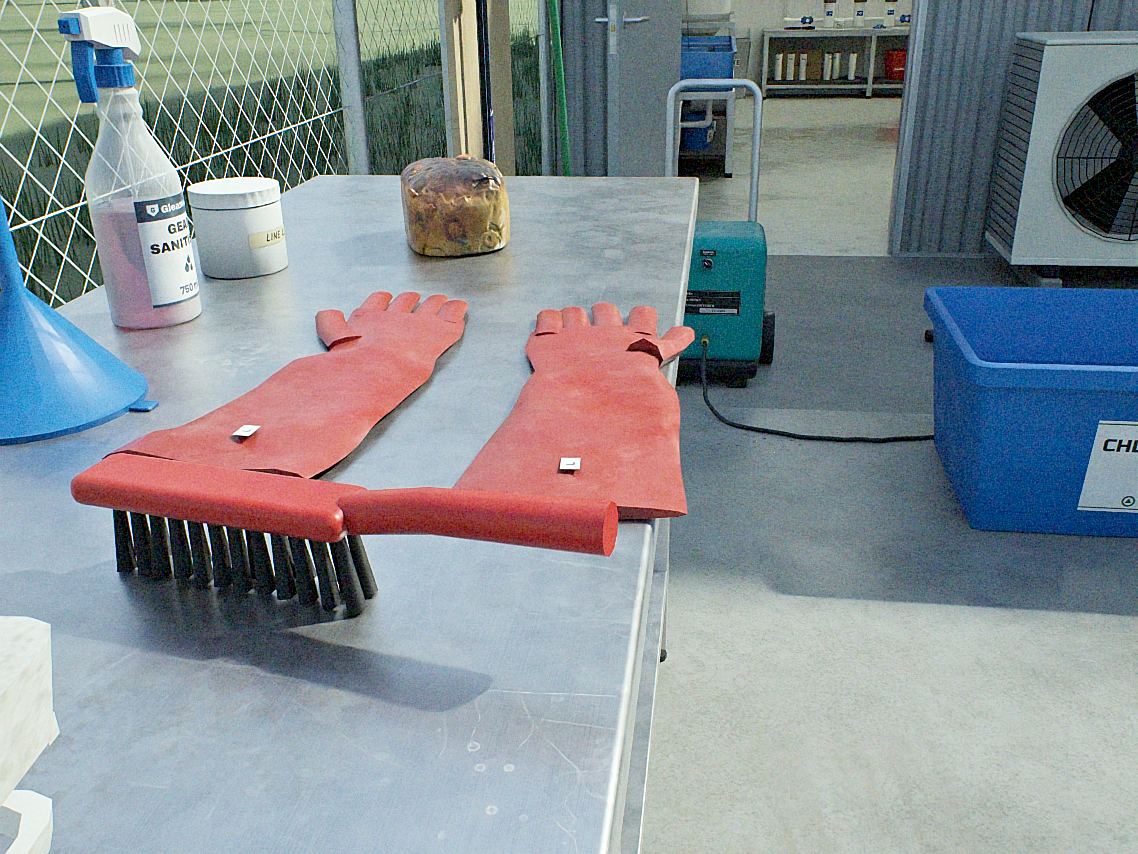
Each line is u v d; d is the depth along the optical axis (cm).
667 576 185.9
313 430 71.2
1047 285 395.2
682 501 62.6
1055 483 227.5
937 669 190.4
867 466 267.8
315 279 112.1
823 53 1024.3
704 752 171.4
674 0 413.6
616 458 66.7
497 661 49.4
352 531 50.9
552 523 47.0
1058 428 220.9
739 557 227.7
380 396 77.6
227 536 55.9
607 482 64.2
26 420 74.1
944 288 266.1
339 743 44.3
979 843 152.8
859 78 1012.2
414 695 47.2
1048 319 264.8
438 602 54.1
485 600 54.2
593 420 72.4
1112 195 389.5
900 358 340.4
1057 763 167.7
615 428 71.2
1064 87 370.2
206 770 43.0
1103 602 209.3
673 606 210.7
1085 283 414.7
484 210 117.9
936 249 462.5
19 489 67.1
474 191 117.7
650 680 156.9
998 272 432.0
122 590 55.8
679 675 190.2
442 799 41.2
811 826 156.3
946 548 229.6
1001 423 222.2
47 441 74.0
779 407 304.6
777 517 243.9
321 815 40.6
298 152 699.5
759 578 219.8
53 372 75.8
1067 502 229.4
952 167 450.0
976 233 457.4
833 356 343.4
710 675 190.0
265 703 46.9
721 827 156.5
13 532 61.9
